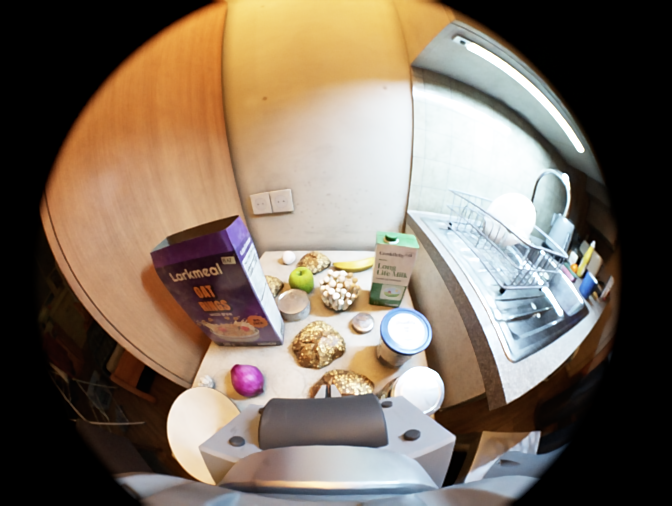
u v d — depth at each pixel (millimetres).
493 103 159
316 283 529
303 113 361
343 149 435
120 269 151
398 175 466
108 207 102
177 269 202
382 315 418
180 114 178
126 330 153
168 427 122
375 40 135
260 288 278
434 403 143
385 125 362
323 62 226
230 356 342
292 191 545
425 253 410
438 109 273
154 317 232
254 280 255
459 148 341
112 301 129
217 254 199
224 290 241
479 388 145
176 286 223
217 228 236
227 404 203
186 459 91
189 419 169
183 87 127
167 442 386
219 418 208
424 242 414
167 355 249
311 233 652
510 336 147
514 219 239
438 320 324
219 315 279
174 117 167
